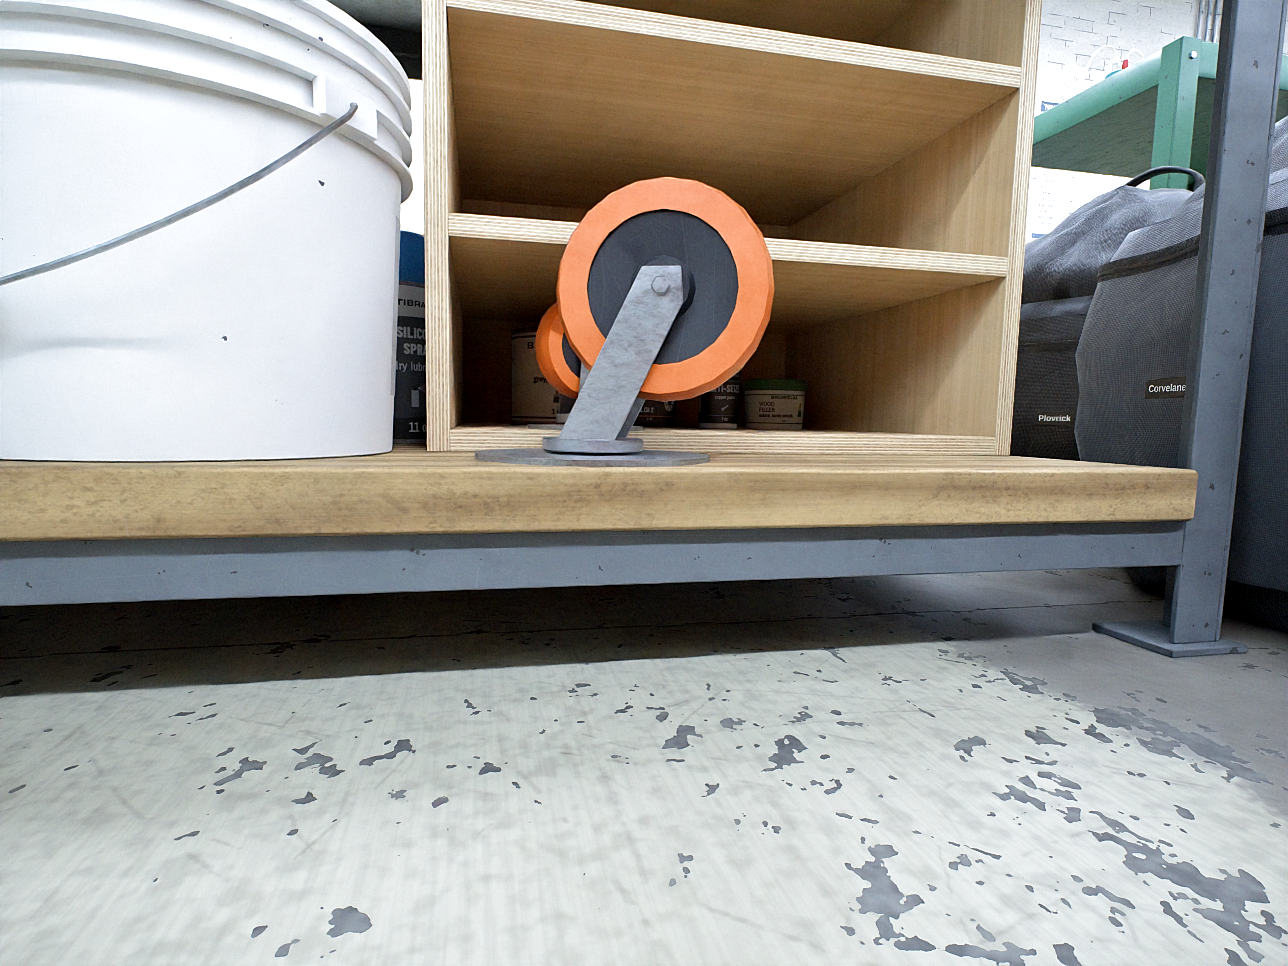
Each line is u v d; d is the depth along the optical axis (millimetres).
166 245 379
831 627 581
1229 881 264
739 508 434
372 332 484
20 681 435
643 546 433
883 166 854
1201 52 1217
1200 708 427
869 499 453
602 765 344
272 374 419
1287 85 1263
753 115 718
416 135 3493
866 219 907
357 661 481
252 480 371
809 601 664
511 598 654
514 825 292
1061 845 285
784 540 453
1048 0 4172
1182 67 1206
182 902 243
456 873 261
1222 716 416
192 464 384
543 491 406
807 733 383
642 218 468
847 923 238
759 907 245
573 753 355
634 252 472
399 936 229
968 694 443
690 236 466
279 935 228
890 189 854
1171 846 286
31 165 359
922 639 554
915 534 474
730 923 237
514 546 415
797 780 333
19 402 378
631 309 466
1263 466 531
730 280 464
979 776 340
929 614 626
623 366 470
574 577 425
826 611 630
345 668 467
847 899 250
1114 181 4401
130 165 367
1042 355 941
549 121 742
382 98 473
